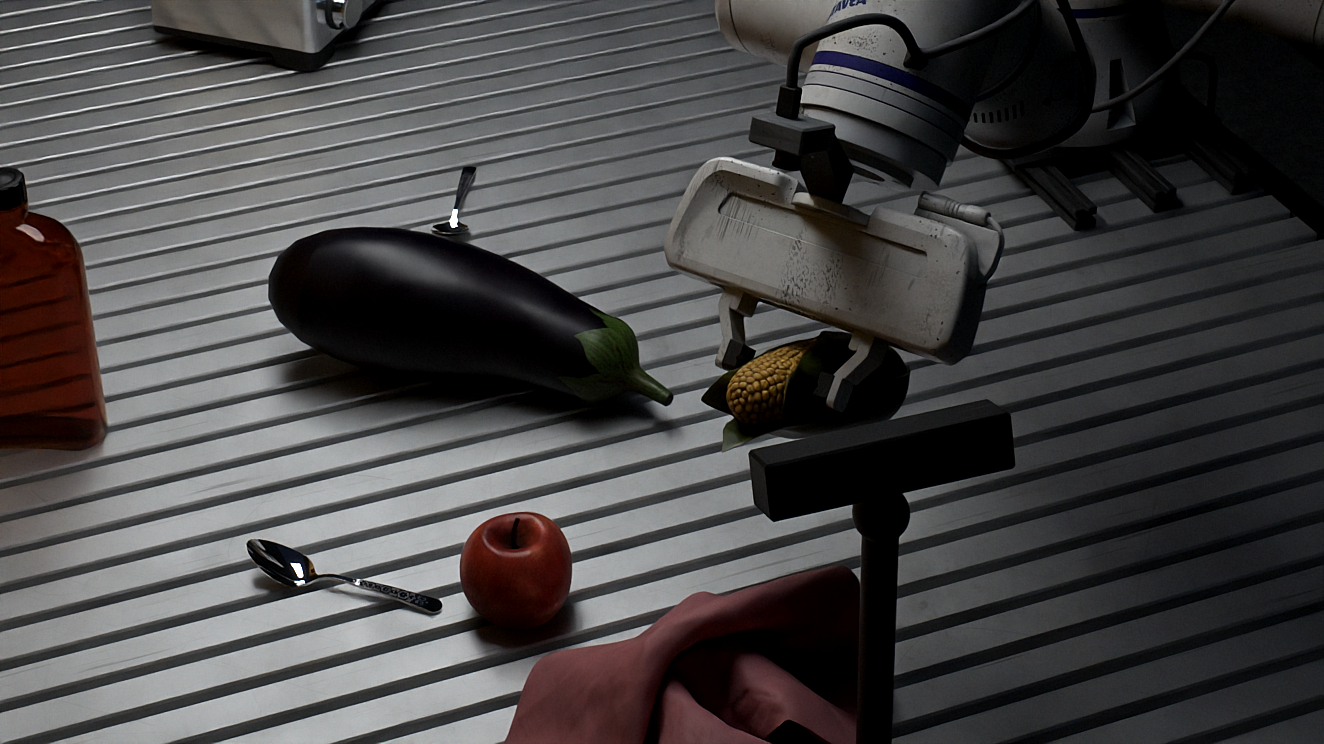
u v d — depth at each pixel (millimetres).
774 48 1590
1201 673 1449
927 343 1337
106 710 1435
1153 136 1988
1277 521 1576
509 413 1697
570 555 1499
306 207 1954
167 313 1818
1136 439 1658
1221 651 1466
